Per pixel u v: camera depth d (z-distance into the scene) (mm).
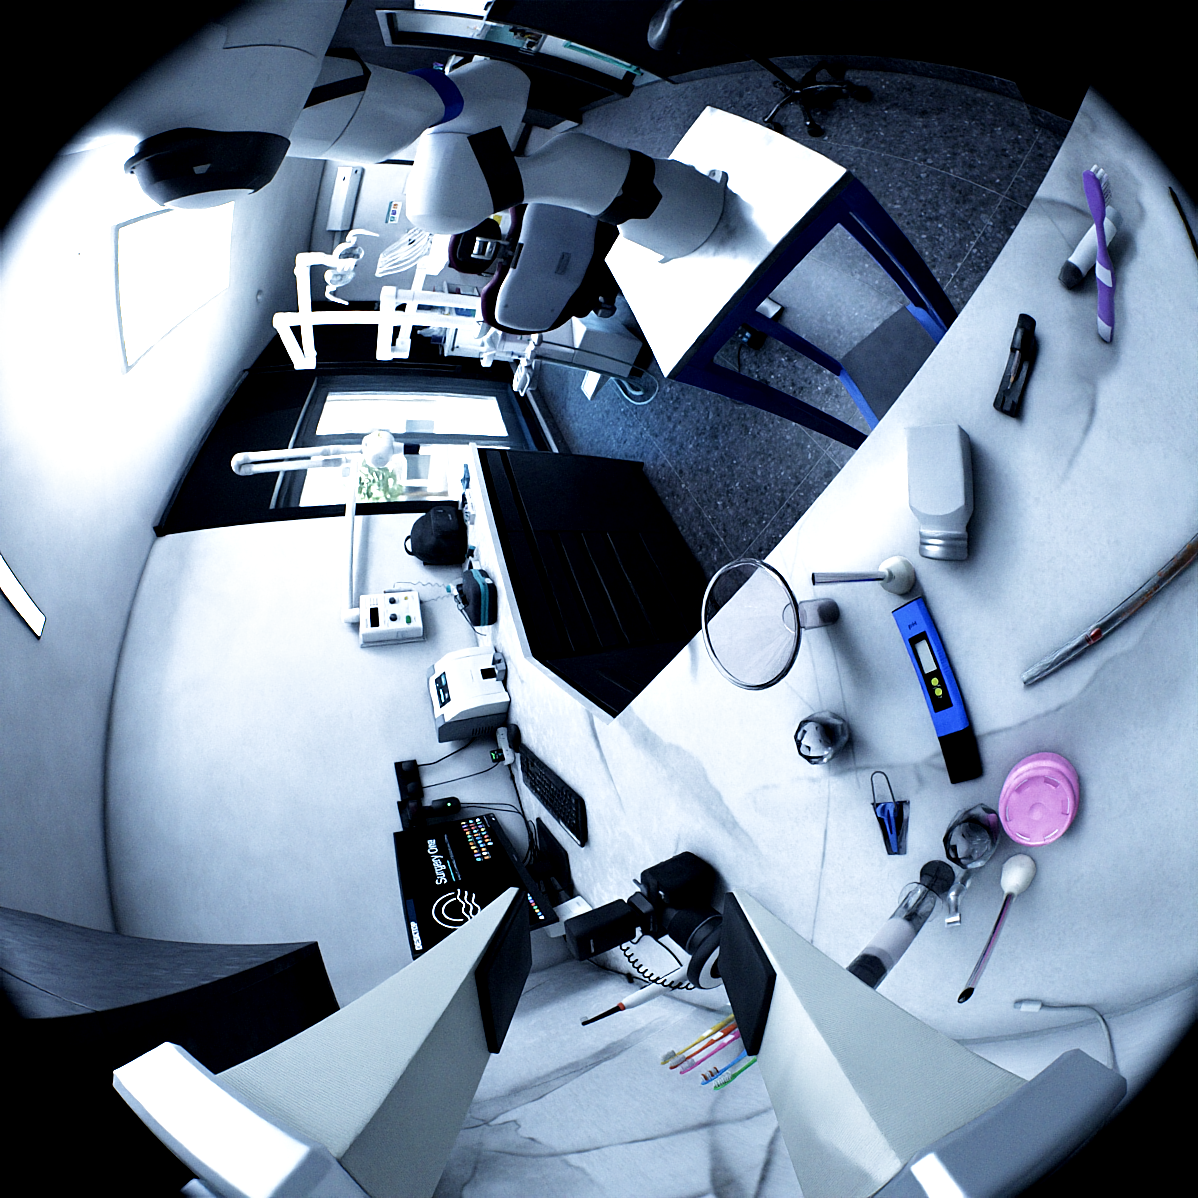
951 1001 185
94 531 747
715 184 342
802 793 391
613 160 292
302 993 301
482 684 1363
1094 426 122
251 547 1541
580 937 428
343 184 2263
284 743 1185
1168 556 85
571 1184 135
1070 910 119
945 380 222
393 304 1519
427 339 3487
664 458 2025
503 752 1410
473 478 1650
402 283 3855
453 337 3059
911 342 702
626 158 296
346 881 1018
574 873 1025
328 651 1464
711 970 376
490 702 1327
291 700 1285
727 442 1639
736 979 58
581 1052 474
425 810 1218
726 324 441
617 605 1479
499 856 1092
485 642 1631
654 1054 417
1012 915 167
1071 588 161
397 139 169
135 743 834
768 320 803
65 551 565
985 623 226
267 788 1065
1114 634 130
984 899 196
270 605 1446
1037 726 185
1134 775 102
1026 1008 108
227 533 1513
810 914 367
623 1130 232
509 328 1294
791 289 1188
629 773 712
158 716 949
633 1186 125
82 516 653
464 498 1694
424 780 1348
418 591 1805
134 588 1089
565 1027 597
